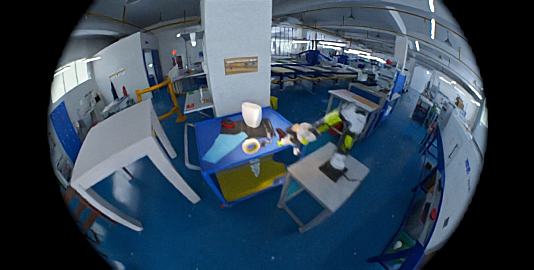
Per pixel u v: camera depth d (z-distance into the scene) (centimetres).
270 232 97.0
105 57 196.5
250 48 105.5
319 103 350.2
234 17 82.1
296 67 381.1
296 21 570.6
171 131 230.5
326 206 53.7
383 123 268.0
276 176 134.4
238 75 115.6
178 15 415.3
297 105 333.8
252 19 89.3
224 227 98.6
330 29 922.1
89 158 33.5
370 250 58.5
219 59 99.1
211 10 70.2
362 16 381.1
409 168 139.9
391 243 46.2
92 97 199.2
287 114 292.1
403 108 376.6
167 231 79.1
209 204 119.3
